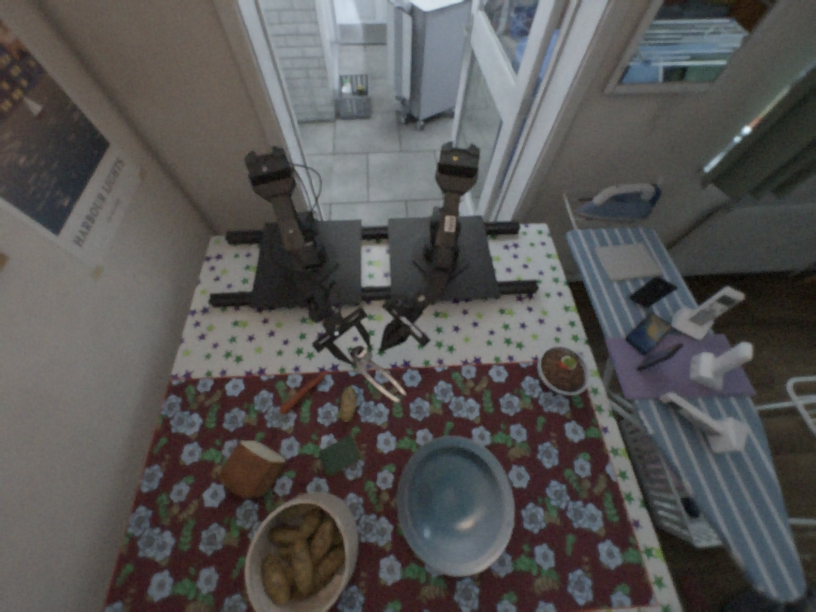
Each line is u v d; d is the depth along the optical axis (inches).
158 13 32.70
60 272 32.18
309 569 27.68
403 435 36.22
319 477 34.18
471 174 29.77
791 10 35.88
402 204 99.76
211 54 36.11
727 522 31.47
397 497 31.02
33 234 29.90
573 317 43.44
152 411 43.42
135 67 36.75
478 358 40.61
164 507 32.80
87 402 34.29
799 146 41.23
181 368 39.73
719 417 36.16
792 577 29.50
